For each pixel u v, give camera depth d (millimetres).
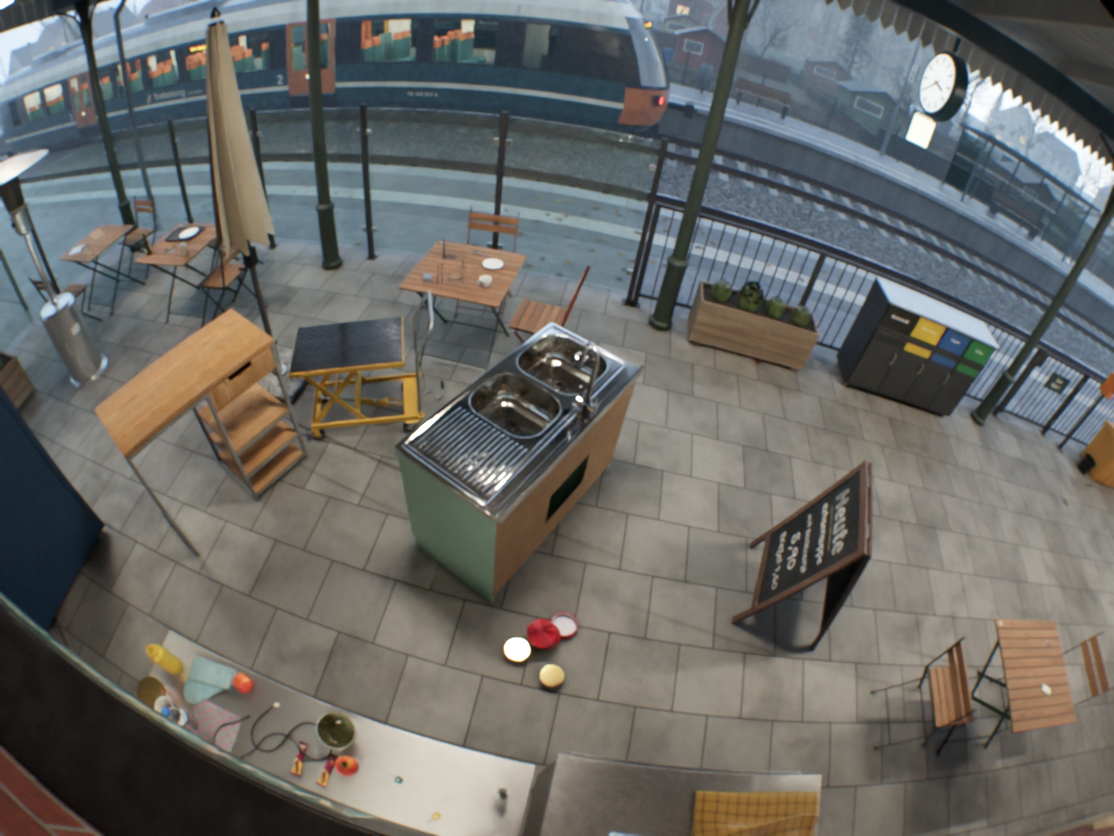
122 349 3774
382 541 2960
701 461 3626
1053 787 1862
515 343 4244
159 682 1310
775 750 2302
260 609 2548
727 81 2940
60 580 2159
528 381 2687
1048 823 1690
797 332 4141
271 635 2462
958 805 1935
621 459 3565
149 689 1282
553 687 2485
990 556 3245
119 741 382
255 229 2726
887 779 2127
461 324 4341
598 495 3351
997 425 4435
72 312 3064
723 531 3253
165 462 3076
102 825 308
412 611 2700
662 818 1375
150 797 352
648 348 4389
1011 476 3918
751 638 2764
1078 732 2106
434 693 2411
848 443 3921
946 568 3153
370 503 3120
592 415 2563
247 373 2508
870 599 2965
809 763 2240
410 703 2356
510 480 2264
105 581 2407
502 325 3983
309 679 2344
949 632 2787
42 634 498
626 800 1418
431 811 1282
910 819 1930
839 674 2609
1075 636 2689
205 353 2449
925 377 4037
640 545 3135
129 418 2092
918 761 2181
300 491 3104
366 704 2314
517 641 2597
